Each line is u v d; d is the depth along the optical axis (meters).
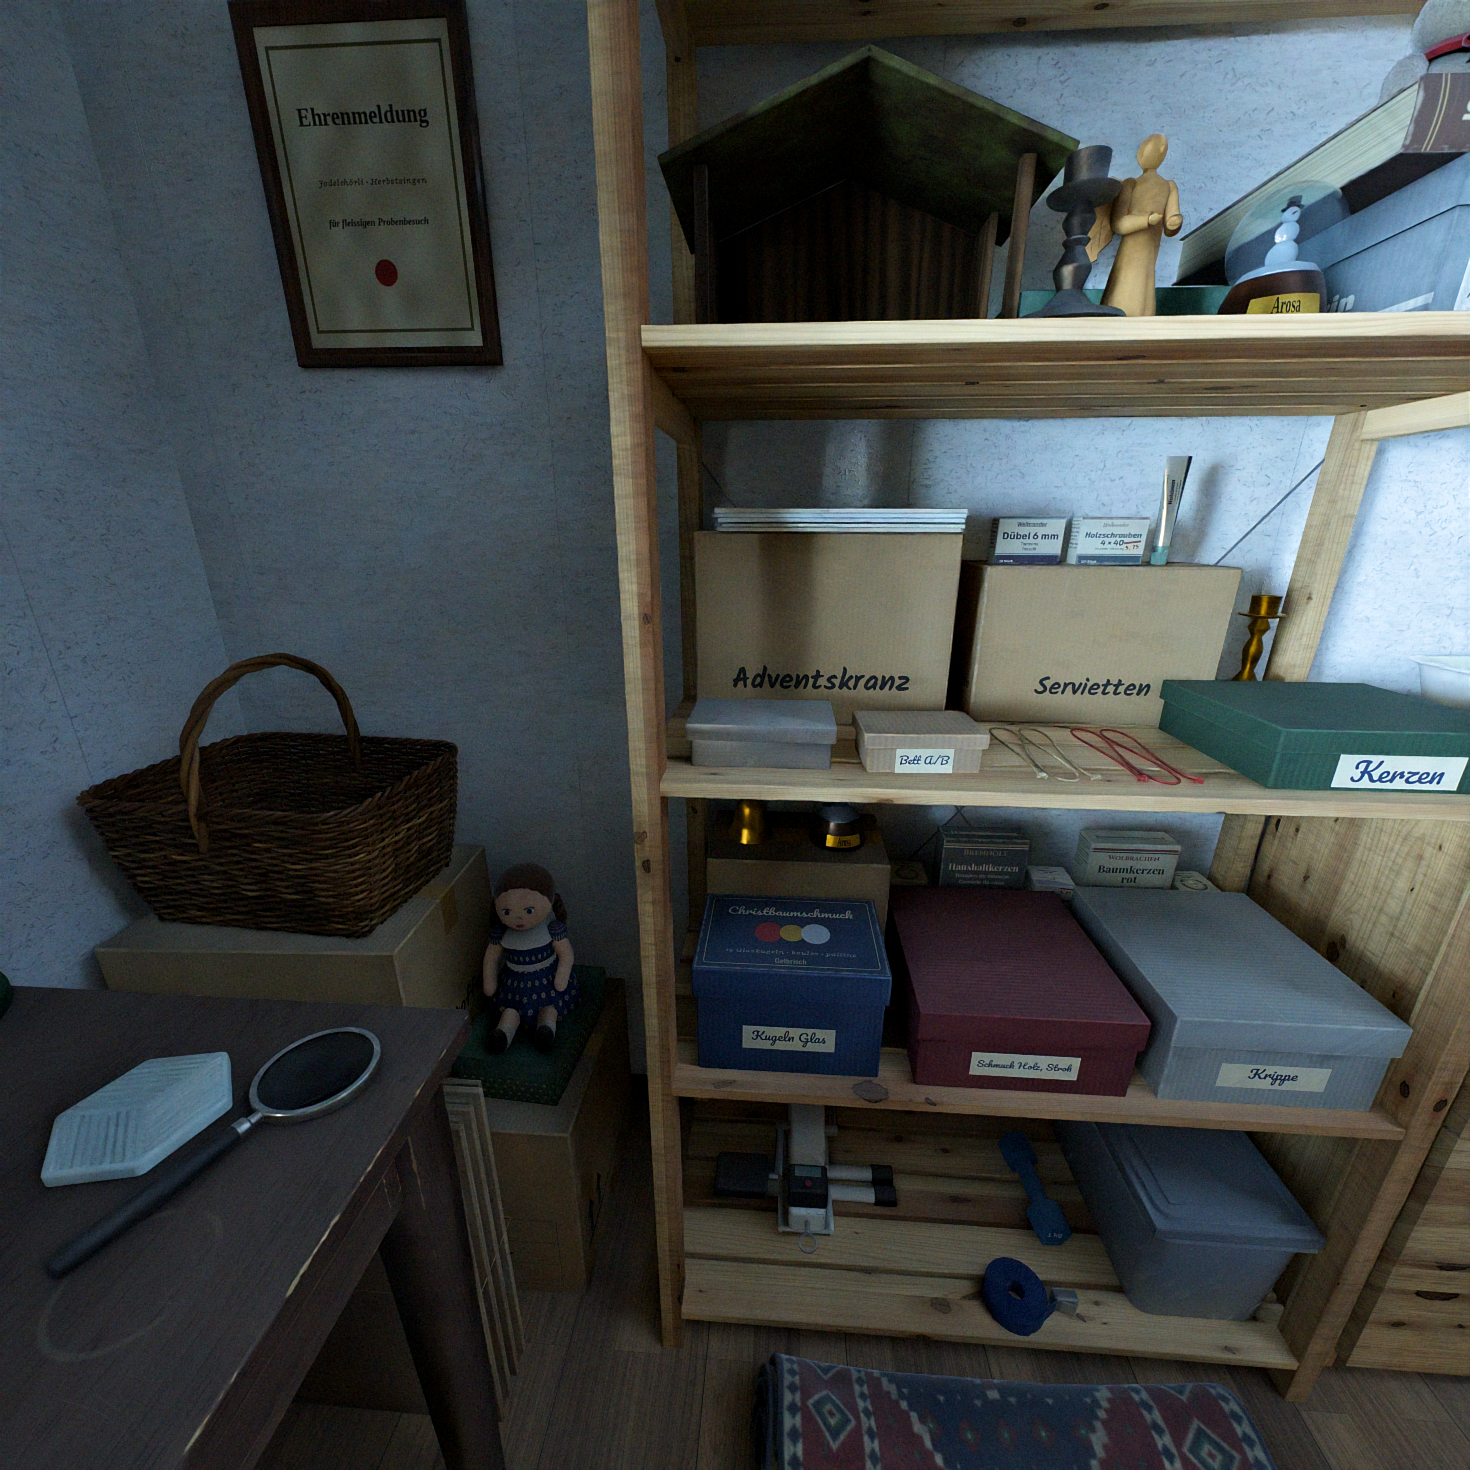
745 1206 1.062
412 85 0.814
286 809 1.080
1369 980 0.858
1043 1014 0.736
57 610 0.837
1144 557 0.943
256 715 1.128
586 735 1.097
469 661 1.068
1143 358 0.552
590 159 0.833
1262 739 0.636
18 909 0.802
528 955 0.963
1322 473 0.858
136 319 0.929
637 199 0.494
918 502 0.940
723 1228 1.023
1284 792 0.626
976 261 0.701
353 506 0.998
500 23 0.794
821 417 0.859
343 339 0.915
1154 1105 0.753
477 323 0.897
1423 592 0.933
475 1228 0.775
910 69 0.528
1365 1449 0.838
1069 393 0.699
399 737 1.122
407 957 0.861
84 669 0.871
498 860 1.191
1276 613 0.838
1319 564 0.860
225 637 1.084
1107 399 0.732
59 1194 0.399
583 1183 0.967
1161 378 0.627
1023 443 0.906
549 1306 0.990
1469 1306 0.834
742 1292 0.938
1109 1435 0.775
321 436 0.968
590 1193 1.007
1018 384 0.655
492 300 0.881
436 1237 0.551
